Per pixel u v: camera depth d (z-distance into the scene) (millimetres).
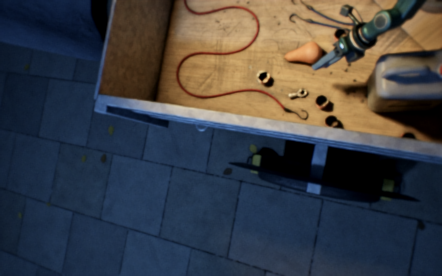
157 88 1258
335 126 1026
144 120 1138
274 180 1157
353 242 1437
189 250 1690
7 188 2152
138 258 1785
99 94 951
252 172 1529
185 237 1704
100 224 1885
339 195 1054
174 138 1772
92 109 1971
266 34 1130
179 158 1752
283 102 1091
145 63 1160
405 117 967
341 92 1033
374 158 1437
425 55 773
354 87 1022
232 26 1175
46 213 2024
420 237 1353
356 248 1431
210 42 1198
